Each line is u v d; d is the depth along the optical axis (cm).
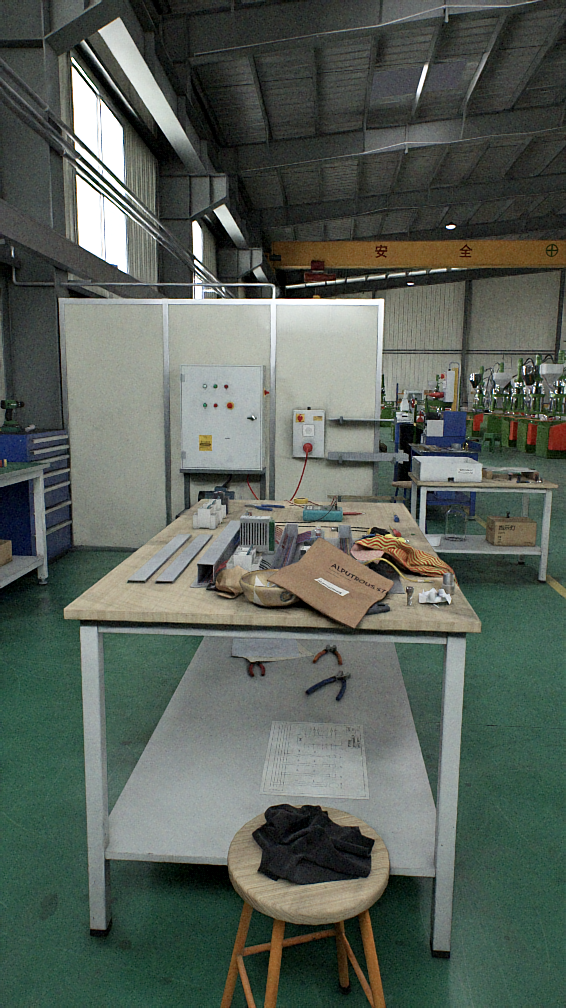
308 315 522.0
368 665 274.1
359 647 293.5
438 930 158.7
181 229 1020.8
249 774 194.8
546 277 3399.2
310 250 2060.6
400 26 958.1
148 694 296.4
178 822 172.9
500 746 256.1
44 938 164.4
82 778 231.8
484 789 228.0
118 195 634.5
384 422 2824.1
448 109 1447.3
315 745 211.1
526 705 290.3
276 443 539.0
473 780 233.2
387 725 224.6
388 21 958.8
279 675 263.4
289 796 184.5
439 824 154.6
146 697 293.5
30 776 232.8
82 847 196.9
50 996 148.9
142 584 169.1
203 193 1010.7
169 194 1014.1
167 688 302.6
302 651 287.9
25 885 181.8
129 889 180.6
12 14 513.6
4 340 541.1
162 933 166.1
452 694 149.6
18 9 512.8
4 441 466.4
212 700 241.3
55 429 526.3
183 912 172.8
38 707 283.3
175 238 899.0
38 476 446.8
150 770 196.4
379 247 2046.3
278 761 201.7
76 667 324.6
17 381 557.0
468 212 2340.5
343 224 2333.7
